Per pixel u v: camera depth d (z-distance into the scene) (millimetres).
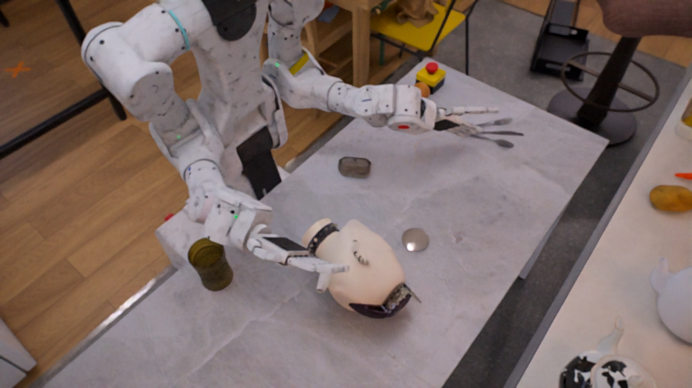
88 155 2500
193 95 2779
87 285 2031
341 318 1069
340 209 1255
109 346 1040
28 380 1791
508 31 3108
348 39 3090
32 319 1941
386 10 2482
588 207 2229
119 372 1005
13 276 2066
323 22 2417
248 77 1123
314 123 2614
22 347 1806
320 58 2639
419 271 1137
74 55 3044
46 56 3043
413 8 2470
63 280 2049
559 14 2752
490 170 1327
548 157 1352
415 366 1000
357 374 992
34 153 2517
